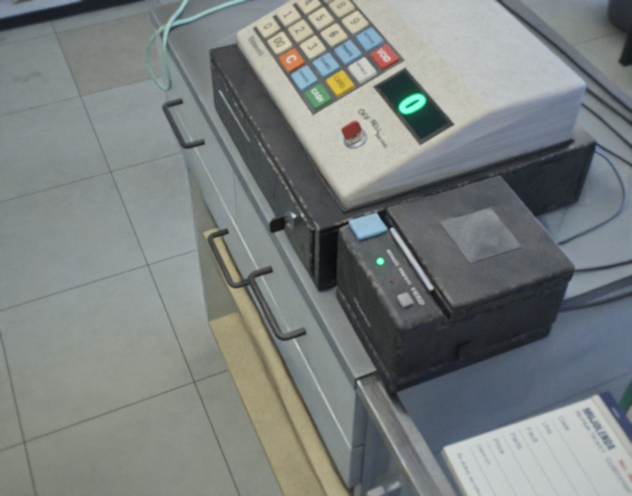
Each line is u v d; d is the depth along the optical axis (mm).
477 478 777
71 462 1814
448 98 894
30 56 2863
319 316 926
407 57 949
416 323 768
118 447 1839
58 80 2769
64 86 2746
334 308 929
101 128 2597
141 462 1814
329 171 894
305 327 1013
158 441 1849
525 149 938
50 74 2792
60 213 2340
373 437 979
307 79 974
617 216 1028
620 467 785
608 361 1112
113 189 2407
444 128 871
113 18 3027
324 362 976
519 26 976
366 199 884
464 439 1094
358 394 878
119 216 2332
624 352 1114
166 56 1353
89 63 2835
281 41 1027
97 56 2863
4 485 1777
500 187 885
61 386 1948
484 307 792
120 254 2234
